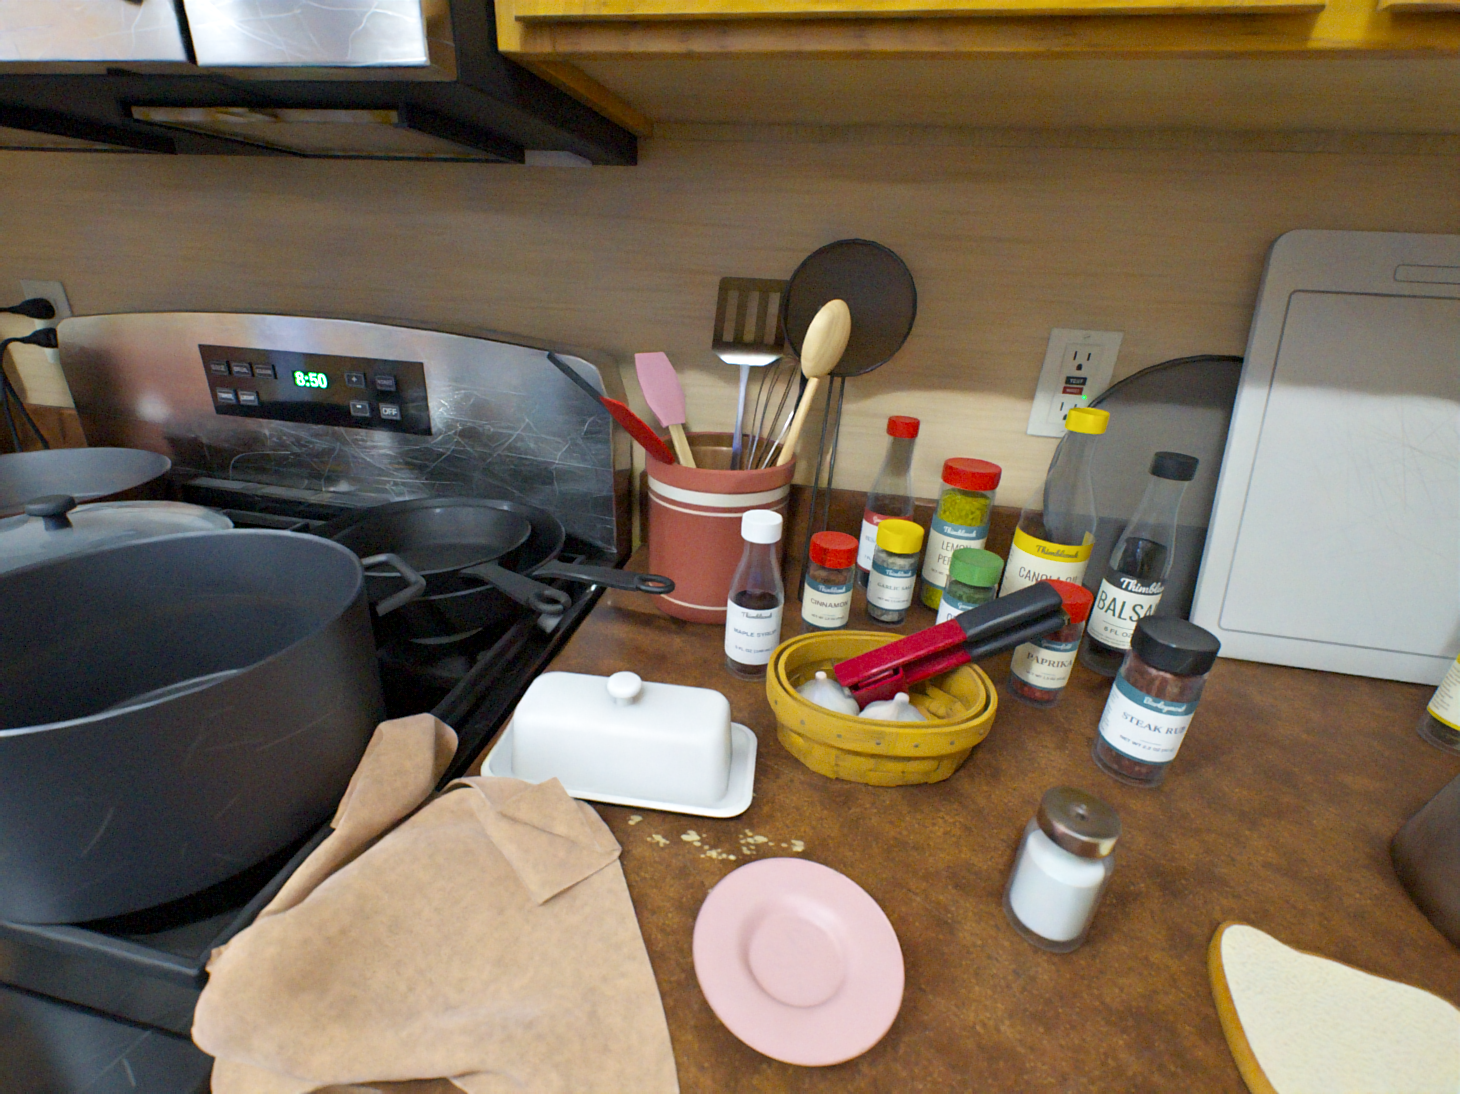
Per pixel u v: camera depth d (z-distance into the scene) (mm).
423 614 537
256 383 787
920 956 355
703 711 448
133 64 382
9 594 393
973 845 425
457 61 374
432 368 735
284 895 337
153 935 357
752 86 509
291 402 787
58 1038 299
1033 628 502
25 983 331
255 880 390
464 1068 284
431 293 792
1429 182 572
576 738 433
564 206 722
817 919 364
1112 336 661
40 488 796
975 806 456
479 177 728
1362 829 453
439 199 746
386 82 386
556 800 401
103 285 879
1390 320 591
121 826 301
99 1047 296
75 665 431
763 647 563
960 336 694
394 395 756
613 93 553
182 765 306
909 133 626
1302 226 601
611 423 719
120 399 838
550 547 689
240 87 417
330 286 814
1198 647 436
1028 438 720
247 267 827
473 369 725
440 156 595
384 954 322
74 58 381
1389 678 627
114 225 841
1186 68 416
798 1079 298
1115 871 412
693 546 632
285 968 293
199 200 805
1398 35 323
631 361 775
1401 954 369
